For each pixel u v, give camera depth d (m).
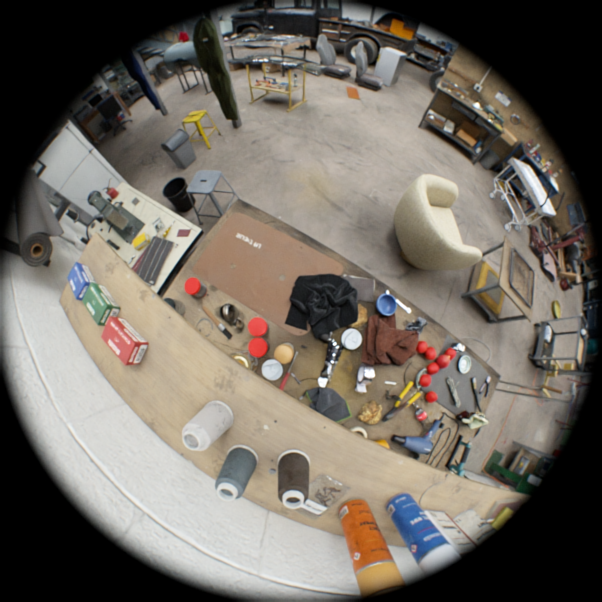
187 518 0.181
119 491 0.147
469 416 0.735
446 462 0.757
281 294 0.921
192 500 0.224
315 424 0.329
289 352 0.663
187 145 1.887
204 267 0.942
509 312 1.837
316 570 0.164
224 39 2.117
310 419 0.331
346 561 0.197
